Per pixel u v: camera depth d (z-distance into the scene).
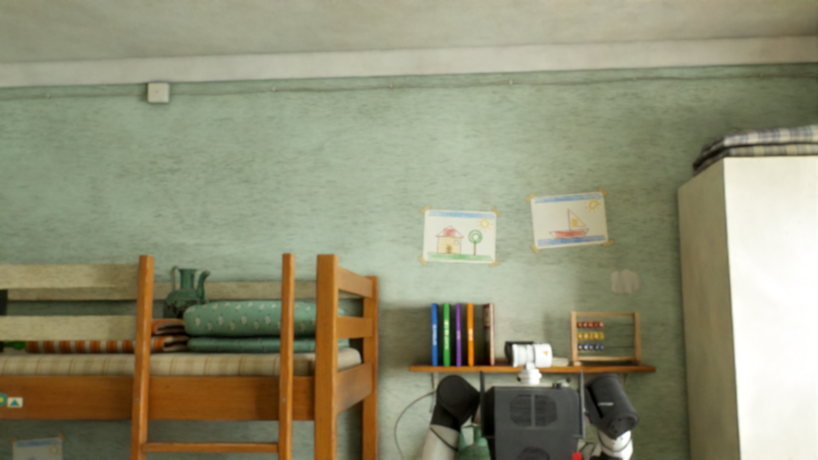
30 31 2.889
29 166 3.236
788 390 2.330
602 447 2.196
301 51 3.107
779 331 2.355
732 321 2.378
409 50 3.084
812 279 2.368
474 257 3.024
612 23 2.829
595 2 2.646
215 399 2.085
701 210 2.680
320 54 3.116
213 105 3.203
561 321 2.965
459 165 3.081
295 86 3.184
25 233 3.198
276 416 2.065
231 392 2.084
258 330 2.296
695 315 2.770
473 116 3.103
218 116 3.195
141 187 3.182
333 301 2.082
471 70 3.114
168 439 3.033
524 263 3.007
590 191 3.023
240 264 3.103
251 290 3.042
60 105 3.261
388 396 2.983
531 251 3.011
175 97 3.222
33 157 3.240
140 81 3.230
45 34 2.919
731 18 2.787
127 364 2.153
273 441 2.997
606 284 2.970
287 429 2.015
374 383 2.934
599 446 2.260
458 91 3.122
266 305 2.312
